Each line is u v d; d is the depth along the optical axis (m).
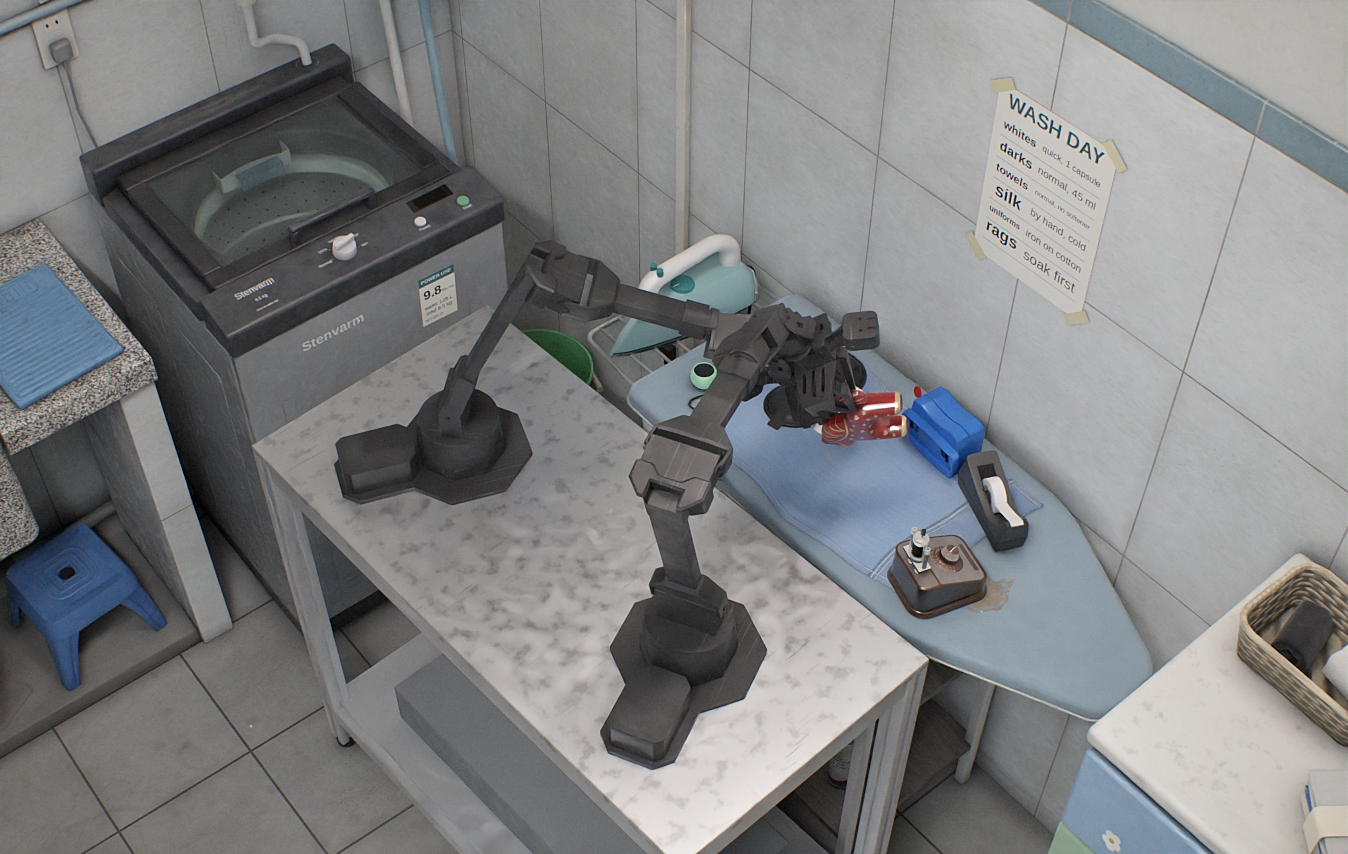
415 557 2.428
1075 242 2.245
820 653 2.306
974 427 2.485
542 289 2.224
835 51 2.469
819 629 2.334
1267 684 2.006
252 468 2.983
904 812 3.097
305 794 3.133
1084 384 2.377
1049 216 2.262
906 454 2.580
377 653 3.357
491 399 2.531
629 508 2.489
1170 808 1.905
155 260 2.838
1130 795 1.955
